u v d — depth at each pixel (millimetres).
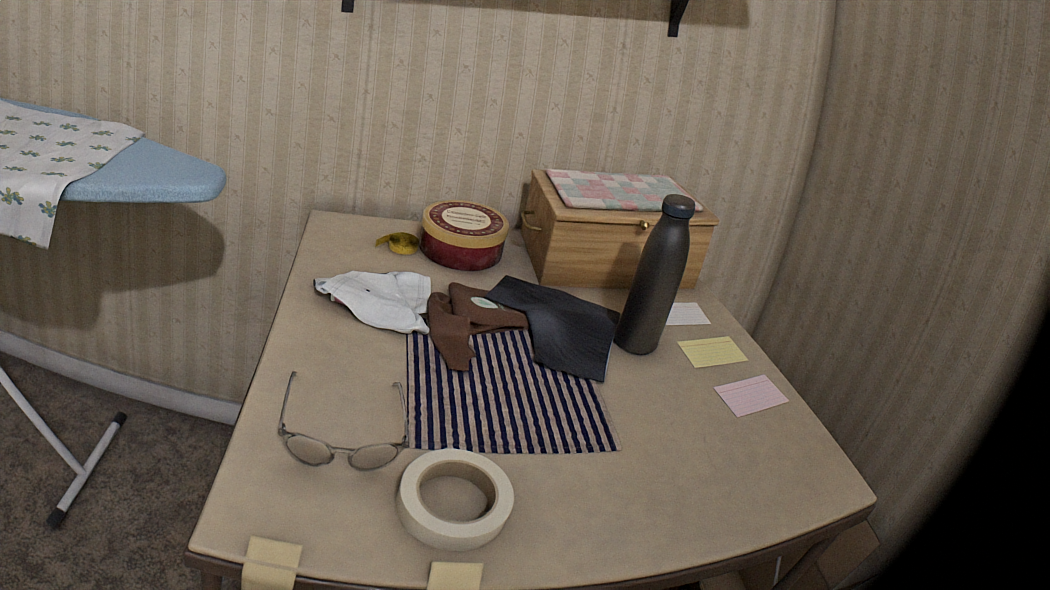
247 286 1138
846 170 694
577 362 549
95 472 958
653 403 451
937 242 403
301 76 1078
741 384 432
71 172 775
